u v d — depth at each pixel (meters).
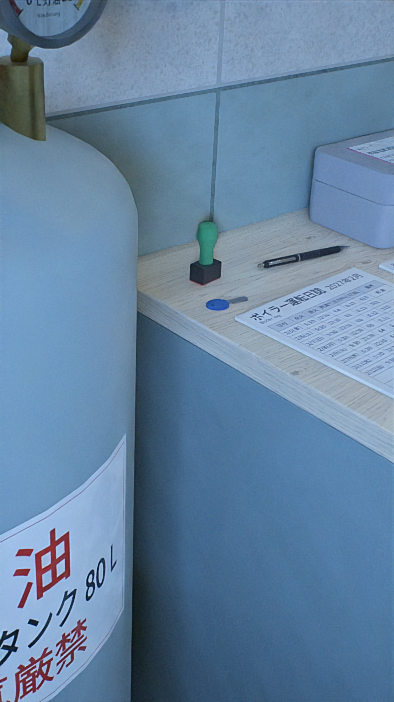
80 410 0.578
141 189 1.154
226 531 1.118
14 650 0.609
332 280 1.145
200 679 1.264
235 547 1.114
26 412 0.538
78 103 1.046
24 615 0.603
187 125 1.162
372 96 1.371
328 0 1.236
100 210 0.583
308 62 1.257
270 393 0.985
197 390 1.080
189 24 1.104
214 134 1.203
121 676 0.766
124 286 0.599
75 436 0.582
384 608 0.948
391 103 1.406
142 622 1.341
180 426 1.127
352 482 0.930
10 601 0.588
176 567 1.228
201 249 1.118
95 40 1.029
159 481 1.198
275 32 1.197
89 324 0.561
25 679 0.628
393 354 0.992
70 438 0.579
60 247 0.536
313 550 1.006
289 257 1.187
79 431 0.584
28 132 0.613
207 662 1.238
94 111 1.069
